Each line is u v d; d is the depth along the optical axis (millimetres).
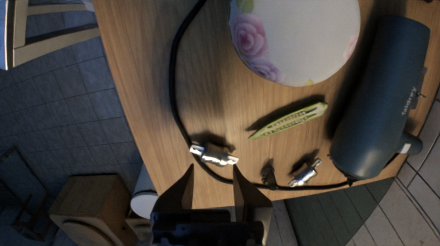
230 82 221
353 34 117
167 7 171
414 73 143
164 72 211
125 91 220
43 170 1450
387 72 159
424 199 262
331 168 312
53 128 1205
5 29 164
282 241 1011
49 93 1050
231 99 233
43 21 795
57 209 1156
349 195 539
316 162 278
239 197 171
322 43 120
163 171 297
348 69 212
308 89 228
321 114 235
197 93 227
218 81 220
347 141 209
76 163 1406
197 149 254
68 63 958
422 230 257
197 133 259
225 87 224
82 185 1357
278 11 109
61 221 1166
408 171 309
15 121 1143
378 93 171
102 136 1267
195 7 168
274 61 130
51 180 1526
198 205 351
